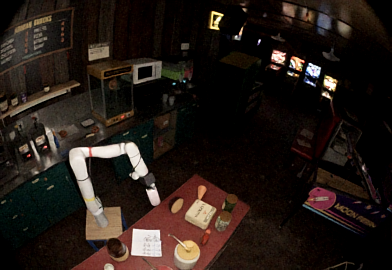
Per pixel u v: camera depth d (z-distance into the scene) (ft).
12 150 4.005
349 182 5.901
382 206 3.572
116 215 4.363
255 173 9.956
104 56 6.633
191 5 8.871
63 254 4.571
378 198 4.448
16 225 3.501
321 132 9.999
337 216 5.096
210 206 4.047
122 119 7.165
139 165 3.374
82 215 6.290
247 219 7.404
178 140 10.466
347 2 2.395
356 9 2.393
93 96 7.131
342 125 10.318
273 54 25.719
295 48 24.566
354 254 4.594
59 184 5.096
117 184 8.075
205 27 10.872
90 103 7.156
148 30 7.728
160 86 9.281
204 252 3.333
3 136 3.365
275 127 14.975
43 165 4.473
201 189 4.557
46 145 4.908
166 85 9.007
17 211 3.576
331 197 5.099
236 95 11.281
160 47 8.909
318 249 5.935
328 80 21.441
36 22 3.312
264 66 42.287
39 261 3.756
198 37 10.866
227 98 11.769
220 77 11.422
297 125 16.106
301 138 11.016
